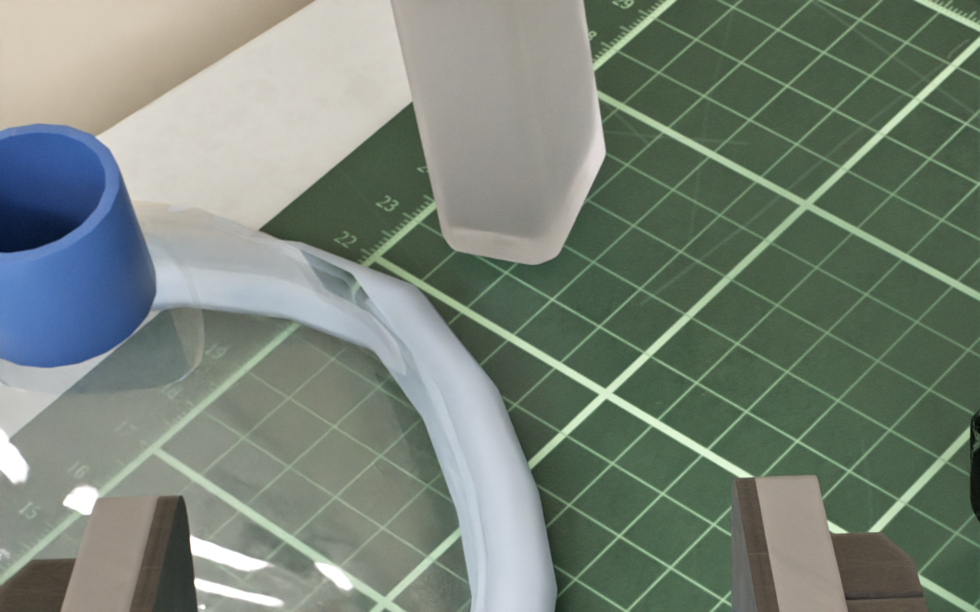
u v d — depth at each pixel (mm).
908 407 419
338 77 477
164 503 217
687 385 425
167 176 465
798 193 448
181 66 534
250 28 541
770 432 418
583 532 410
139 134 472
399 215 452
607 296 437
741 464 415
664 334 432
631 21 475
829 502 410
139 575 206
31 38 505
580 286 439
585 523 411
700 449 417
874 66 464
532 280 441
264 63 480
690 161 454
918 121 456
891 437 416
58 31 508
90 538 211
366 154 461
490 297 439
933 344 427
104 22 514
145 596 203
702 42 471
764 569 207
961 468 412
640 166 454
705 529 408
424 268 444
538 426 422
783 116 459
